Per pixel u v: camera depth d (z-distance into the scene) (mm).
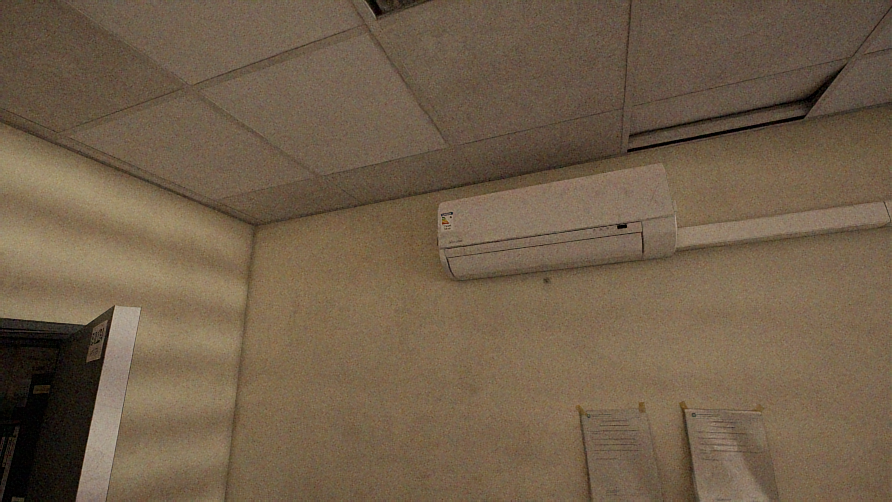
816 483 1183
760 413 1266
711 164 1508
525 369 1544
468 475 1515
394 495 1588
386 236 1913
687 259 1453
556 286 1585
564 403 1467
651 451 1327
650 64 1146
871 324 1234
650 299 1460
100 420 744
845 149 1375
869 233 1293
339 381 1799
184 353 1755
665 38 1057
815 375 1248
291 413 1840
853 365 1223
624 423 1382
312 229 2076
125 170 1605
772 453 1235
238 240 2106
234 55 1062
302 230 2097
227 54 1058
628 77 1191
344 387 1783
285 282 2047
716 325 1370
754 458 1237
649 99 1296
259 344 2002
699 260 1439
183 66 1092
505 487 1462
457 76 1166
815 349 1264
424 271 1797
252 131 1382
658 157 1580
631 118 1419
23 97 1185
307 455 1759
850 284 1276
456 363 1641
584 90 1243
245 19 958
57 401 1140
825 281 1300
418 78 1168
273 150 1505
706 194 1487
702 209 1478
